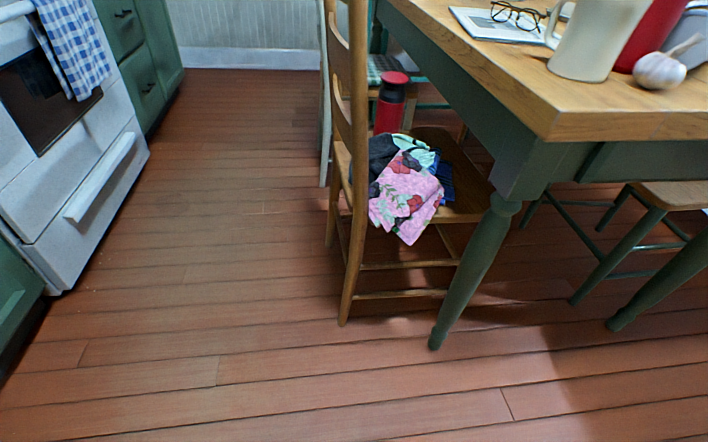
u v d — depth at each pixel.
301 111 2.051
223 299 1.031
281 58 2.547
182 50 2.423
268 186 1.470
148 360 0.880
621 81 0.457
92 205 1.078
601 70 0.430
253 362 0.893
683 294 1.158
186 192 1.405
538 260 1.237
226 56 2.487
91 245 1.065
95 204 1.094
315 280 1.106
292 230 1.275
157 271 1.095
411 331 0.990
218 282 1.077
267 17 2.363
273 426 0.785
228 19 2.340
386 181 0.684
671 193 0.815
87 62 0.976
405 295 0.913
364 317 1.015
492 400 0.858
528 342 0.986
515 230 1.352
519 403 0.857
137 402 0.805
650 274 1.025
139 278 1.070
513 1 0.926
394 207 0.665
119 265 1.103
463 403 0.849
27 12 0.775
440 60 0.792
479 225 0.639
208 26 2.353
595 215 1.458
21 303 0.811
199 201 1.367
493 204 0.587
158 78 1.696
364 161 0.587
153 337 0.928
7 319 0.771
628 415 0.851
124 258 1.126
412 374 0.895
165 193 1.392
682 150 0.505
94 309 0.980
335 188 1.029
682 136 0.420
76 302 0.993
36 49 0.861
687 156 0.515
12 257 0.791
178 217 1.290
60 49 0.865
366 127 0.545
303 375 0.876
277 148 1.712
